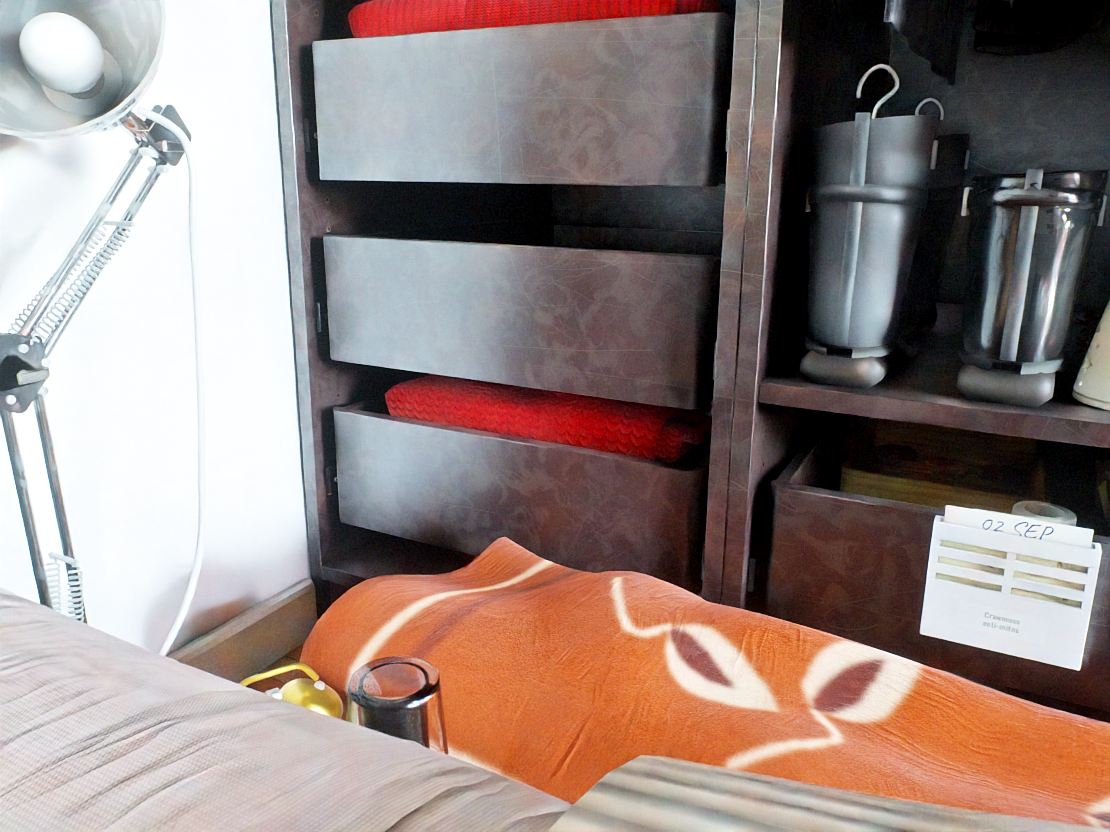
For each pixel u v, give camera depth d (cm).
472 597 74.0
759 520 80.5
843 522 73.2
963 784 54.4
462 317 86.5
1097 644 66.1
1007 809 51.7
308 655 68.9
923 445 117.8
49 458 59.0
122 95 55.7
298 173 91.4
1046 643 66.3
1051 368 65.6
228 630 92.4
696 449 96.1
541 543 88.2
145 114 60.0
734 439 75.0
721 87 70.9
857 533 72.8
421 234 107.4
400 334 90.6
